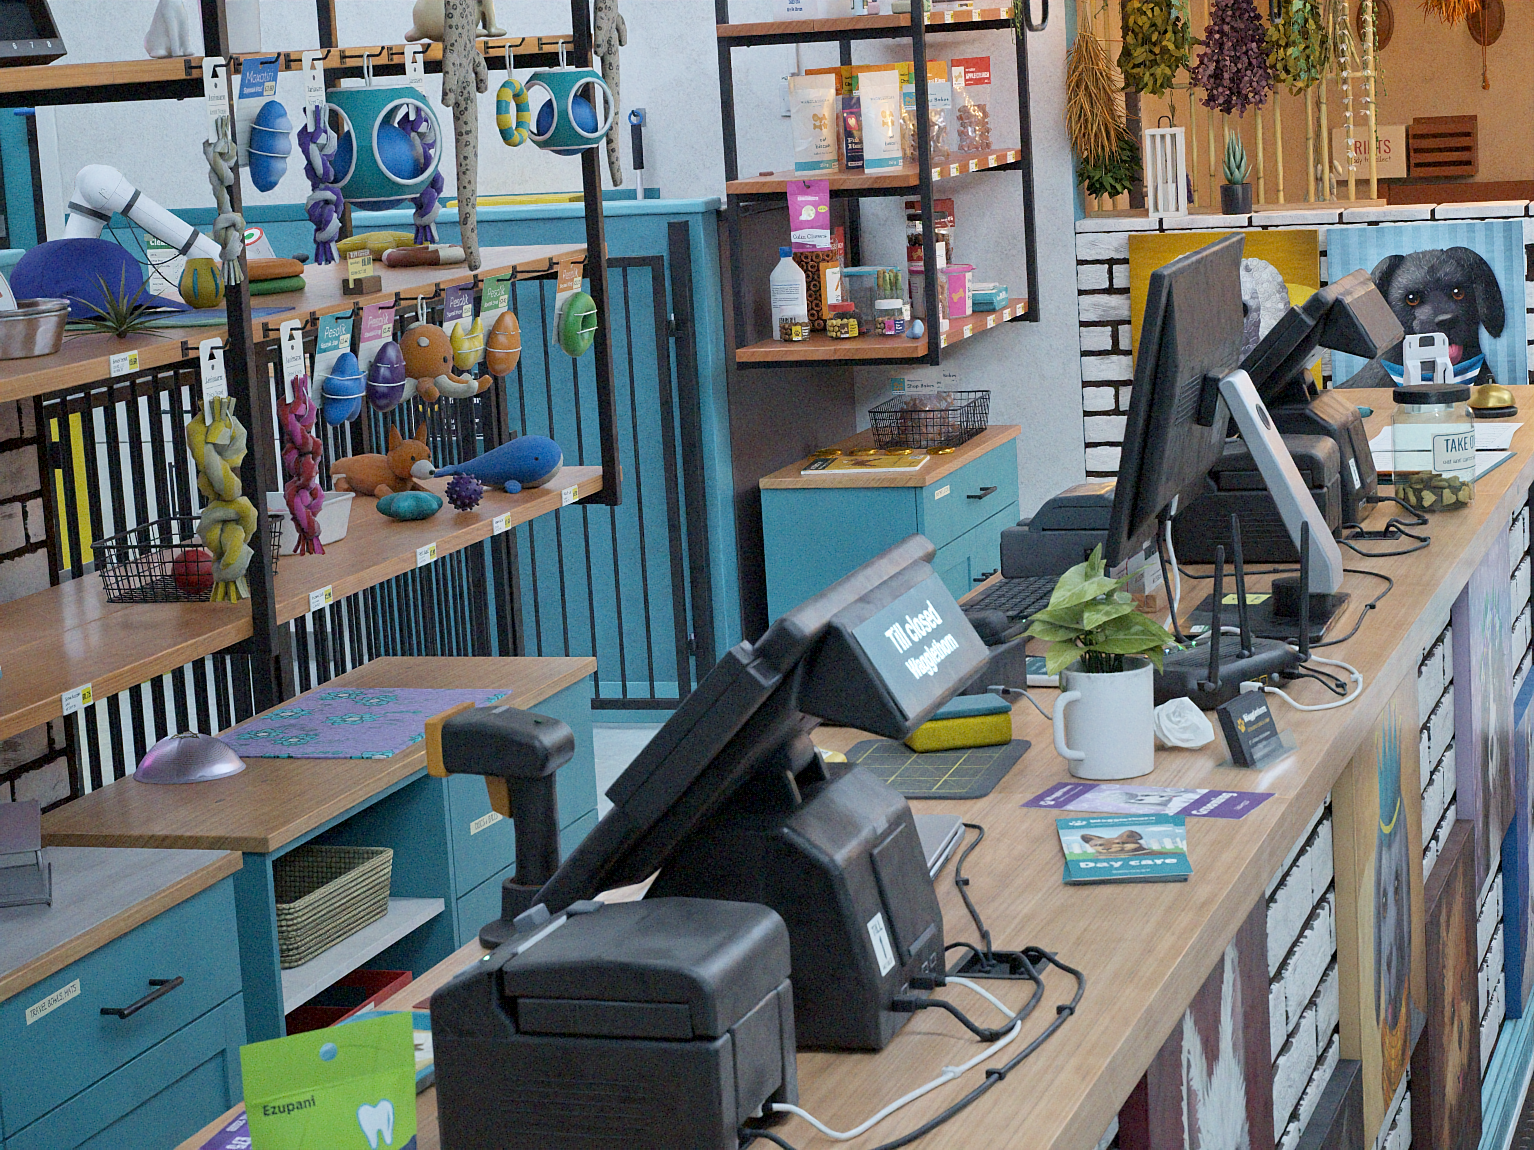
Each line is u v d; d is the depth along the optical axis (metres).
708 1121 2.090
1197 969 2.609
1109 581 3.129
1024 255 8.879
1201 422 3.815
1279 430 4.506
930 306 7.812
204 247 9.055
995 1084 2.272
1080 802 3.052
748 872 2.349
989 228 8.896
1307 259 8.631
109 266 4.708
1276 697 3.462
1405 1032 3.822
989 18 8.393
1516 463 5.022
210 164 4.402
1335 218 8.610
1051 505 4.211
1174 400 3.634
